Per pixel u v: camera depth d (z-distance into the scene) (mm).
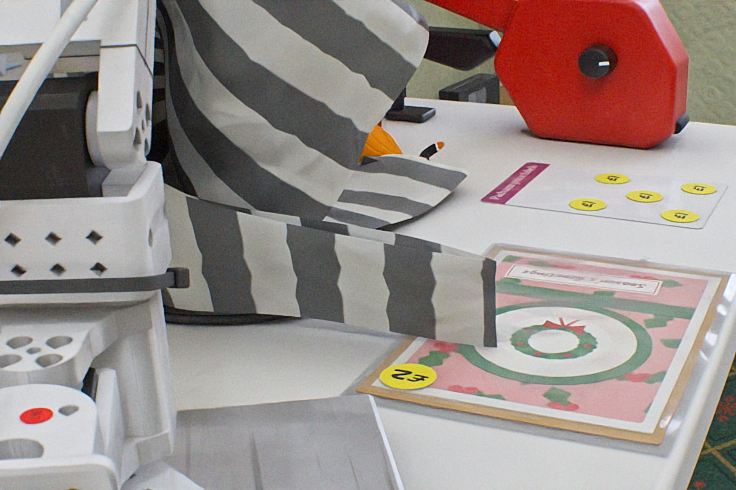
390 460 344
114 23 266
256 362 446
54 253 267
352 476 336
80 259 268
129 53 264
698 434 406
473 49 736
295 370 439
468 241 563
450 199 624
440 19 1822
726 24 1814
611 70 680
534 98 719
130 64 263
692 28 1840
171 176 680
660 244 551
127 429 301
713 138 725
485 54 734
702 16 1825
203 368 442
